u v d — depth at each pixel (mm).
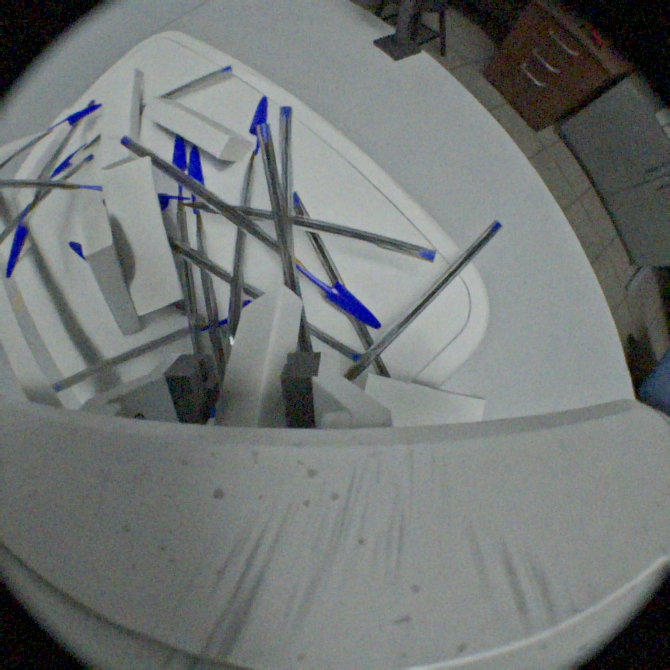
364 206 144
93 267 92
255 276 148
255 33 377
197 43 132
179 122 119
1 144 281
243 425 87
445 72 382
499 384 433
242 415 90
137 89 121
